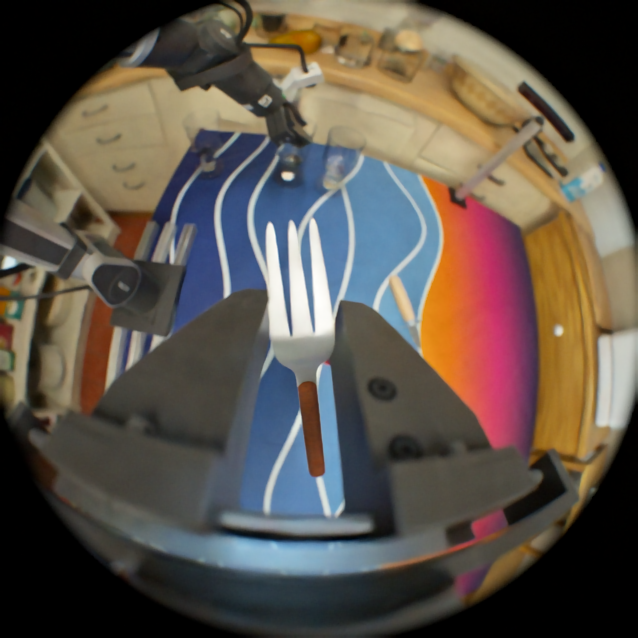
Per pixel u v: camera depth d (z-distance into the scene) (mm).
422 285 489
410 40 274
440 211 554
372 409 53
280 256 440
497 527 402
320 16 389
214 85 176
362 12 354
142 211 1030
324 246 461
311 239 91
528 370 519
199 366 55
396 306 465
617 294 452
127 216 1064
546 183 467
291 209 466
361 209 499
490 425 457
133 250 1048
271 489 349
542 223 657
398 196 533
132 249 1048
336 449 387
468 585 339
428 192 562
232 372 56
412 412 53
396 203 525
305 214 469
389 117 471
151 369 50
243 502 333
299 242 453
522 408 490
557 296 533
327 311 93
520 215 671
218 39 113
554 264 546
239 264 422
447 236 539
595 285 420
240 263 422
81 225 904
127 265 225
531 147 491
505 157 378
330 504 360
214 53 125
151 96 377
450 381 457
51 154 377
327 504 360
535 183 486
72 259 152
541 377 557
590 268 430
